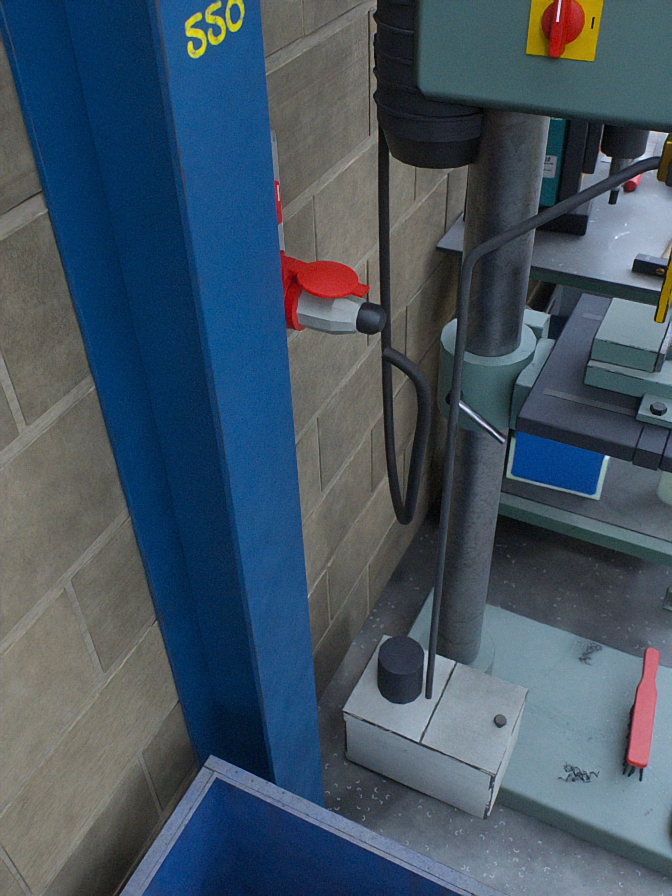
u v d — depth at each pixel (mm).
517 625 2024
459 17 959
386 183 1268
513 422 1338
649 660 1861
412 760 1658
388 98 1107
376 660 1747
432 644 1564
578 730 1815
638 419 1167
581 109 960
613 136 1639
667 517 2124
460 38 972
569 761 1763
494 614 2051
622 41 900
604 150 1671
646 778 1731
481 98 1007
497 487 1517
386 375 1417
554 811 1695
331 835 1128
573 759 1766
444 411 1403
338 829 1122
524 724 1830
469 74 992
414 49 1022
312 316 980
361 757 1745
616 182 964
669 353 1247
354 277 974
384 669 1618
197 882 1231
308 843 1180
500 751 1589
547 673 1923
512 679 1914
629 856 1667
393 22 1040
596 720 1832
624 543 2081
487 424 1325
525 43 944
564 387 1232
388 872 1118
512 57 959
